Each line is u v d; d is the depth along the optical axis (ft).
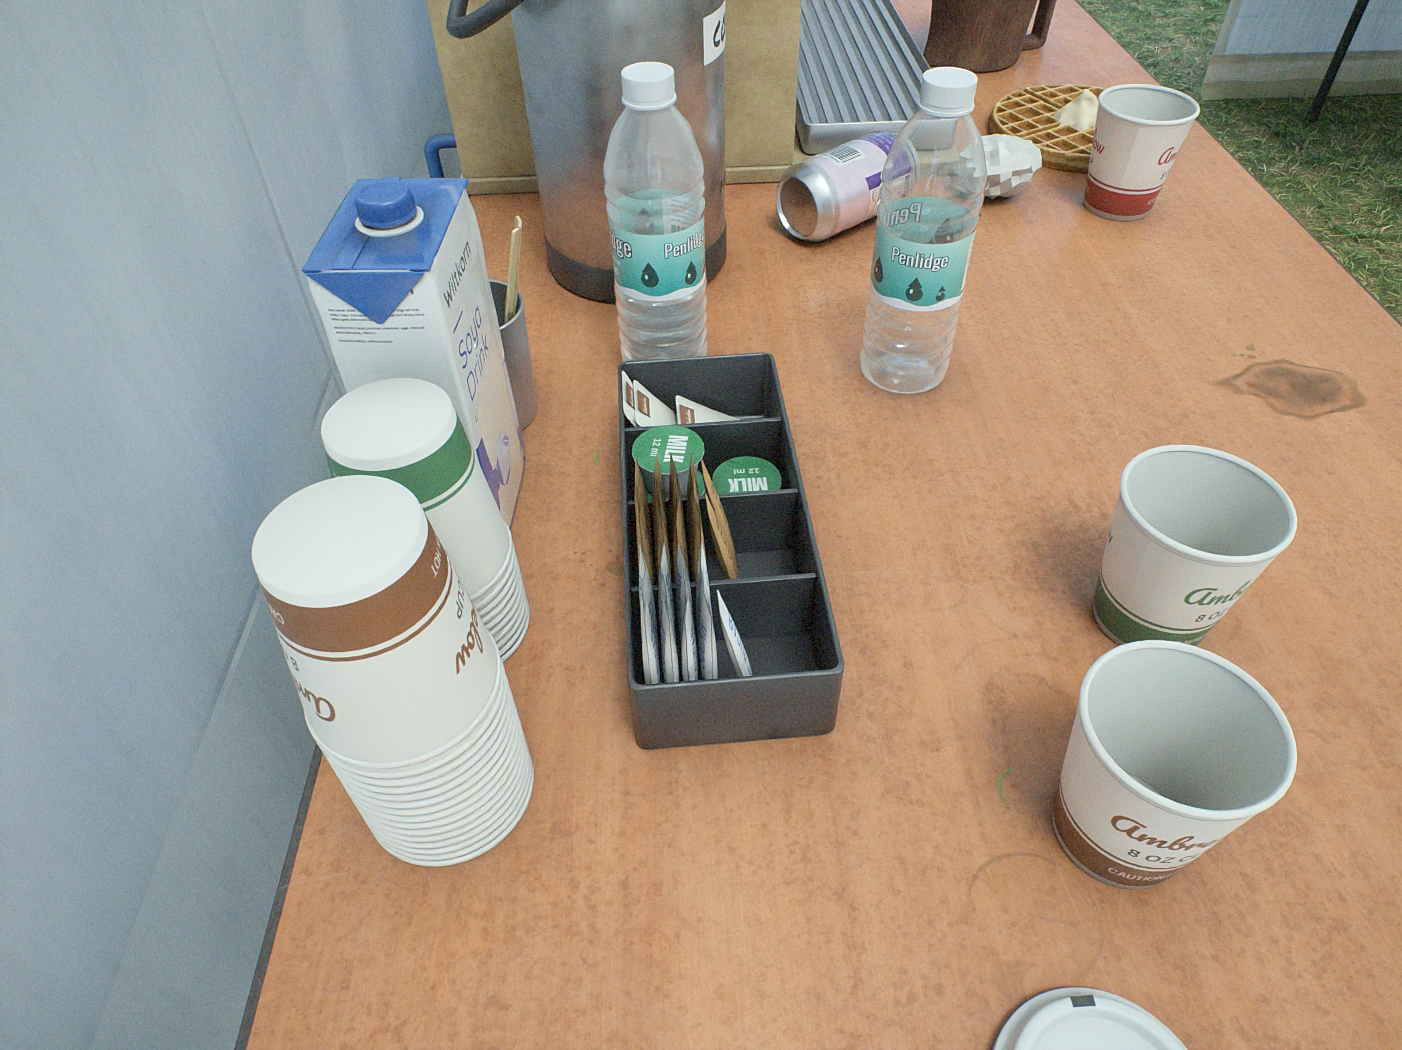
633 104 1.756
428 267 1.355
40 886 1.274
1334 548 1.782
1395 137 8.501
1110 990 1.241
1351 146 8.400
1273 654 1.614
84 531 1.411
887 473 1.951
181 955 1.609
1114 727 1.381
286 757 2.071
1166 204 2.733
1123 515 1.477
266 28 2.127
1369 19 8.769
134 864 1.490
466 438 1.403
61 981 1.304
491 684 1.229
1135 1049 1.159
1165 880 1.343
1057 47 3.622
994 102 3.265
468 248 1.542
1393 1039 1.192
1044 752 1.491
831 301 2.406
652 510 1.603
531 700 1.578
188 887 1.644
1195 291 2.409
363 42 2.816
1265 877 1.343
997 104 3.115
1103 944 1.283
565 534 1.846
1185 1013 1.219
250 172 2.029
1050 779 1.458
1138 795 1.130
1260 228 2.628
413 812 1.254
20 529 1.273
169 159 1.697
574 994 1.251
